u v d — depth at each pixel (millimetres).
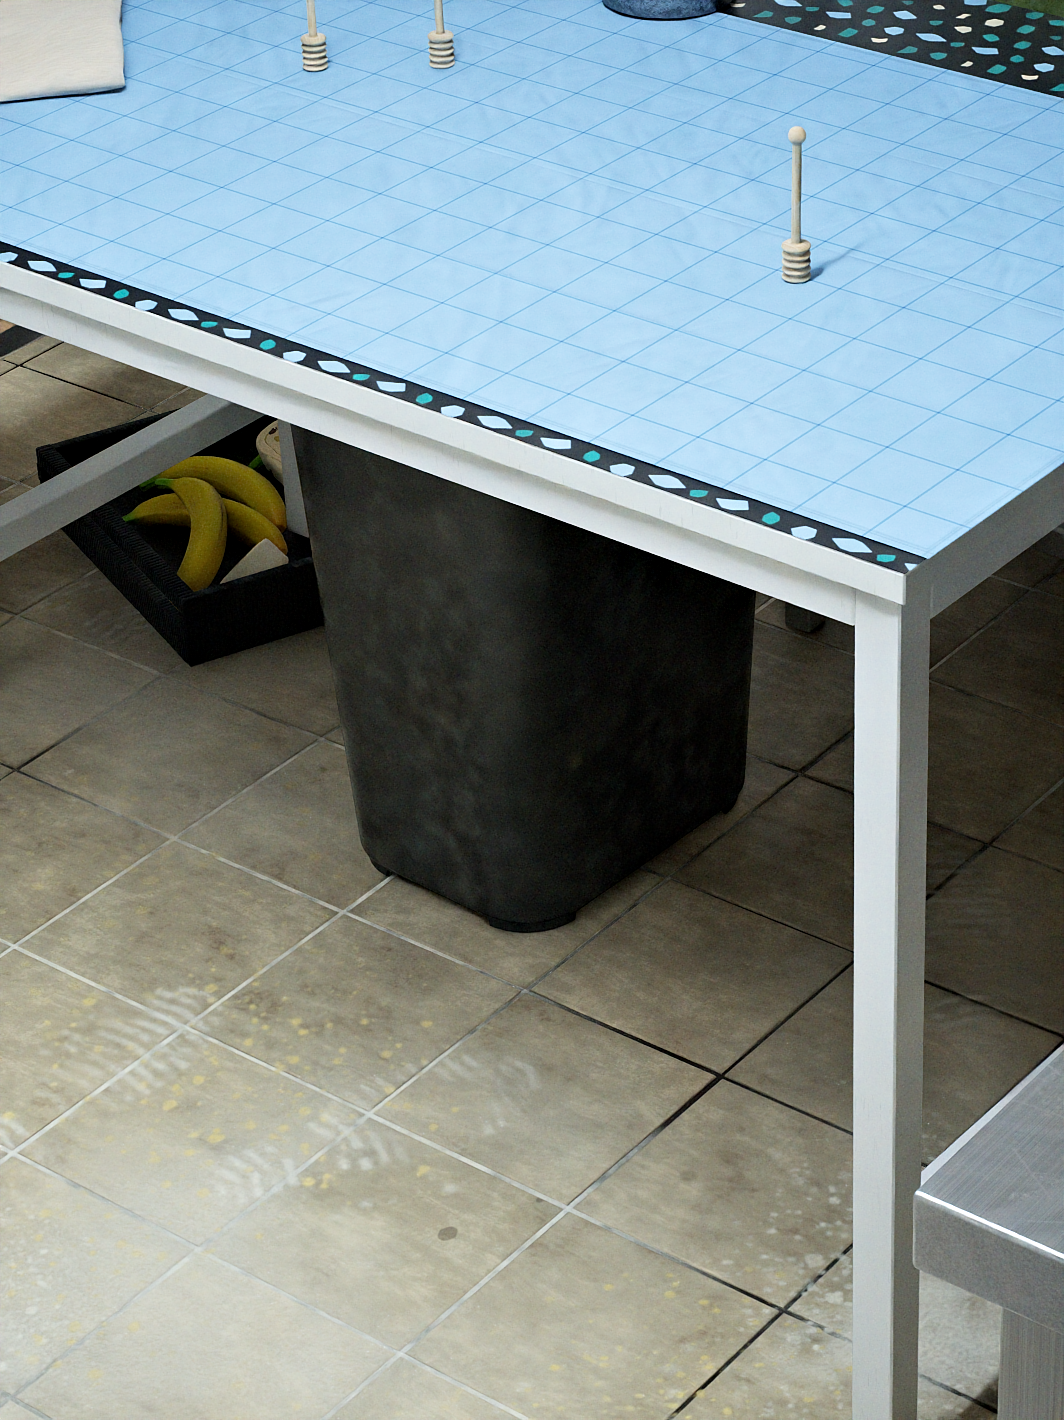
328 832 3252
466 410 2310
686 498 2197
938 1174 1436
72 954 3109
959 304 2406
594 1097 2907
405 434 2356
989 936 3069
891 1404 2474
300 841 3242
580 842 3067
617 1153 2845
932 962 3041
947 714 3373
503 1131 2875
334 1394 2624
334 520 2973
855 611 2160
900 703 2172
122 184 2642
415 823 3106
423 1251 2755
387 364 2369
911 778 2212
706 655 3112
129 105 2771
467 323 2416
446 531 2877
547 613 2911
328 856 3219
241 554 3673
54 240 2563
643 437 2265
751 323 2396
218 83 2801
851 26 2844
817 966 3044
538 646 2924
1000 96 2706
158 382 4043
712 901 3132
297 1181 2833
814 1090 2901
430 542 2899
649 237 2520
